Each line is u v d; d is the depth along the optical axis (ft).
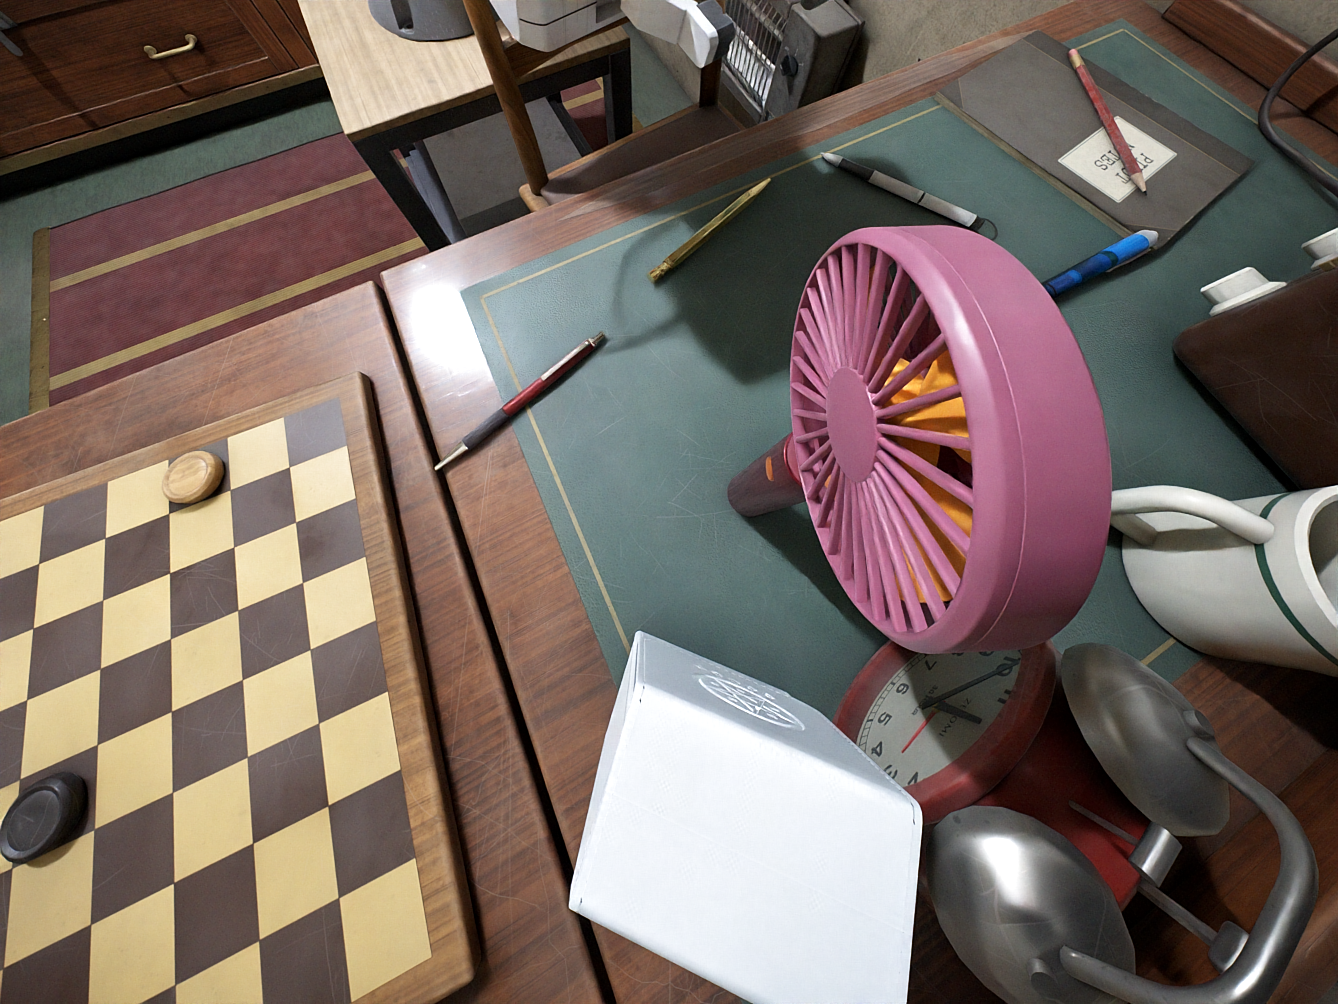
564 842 0.806
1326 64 1.358
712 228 1.215
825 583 0.913
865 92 1.466
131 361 3.742
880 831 0.438
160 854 0.724
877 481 0.368
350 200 4.396
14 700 0.803
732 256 1.218
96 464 1.007
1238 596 0.743
